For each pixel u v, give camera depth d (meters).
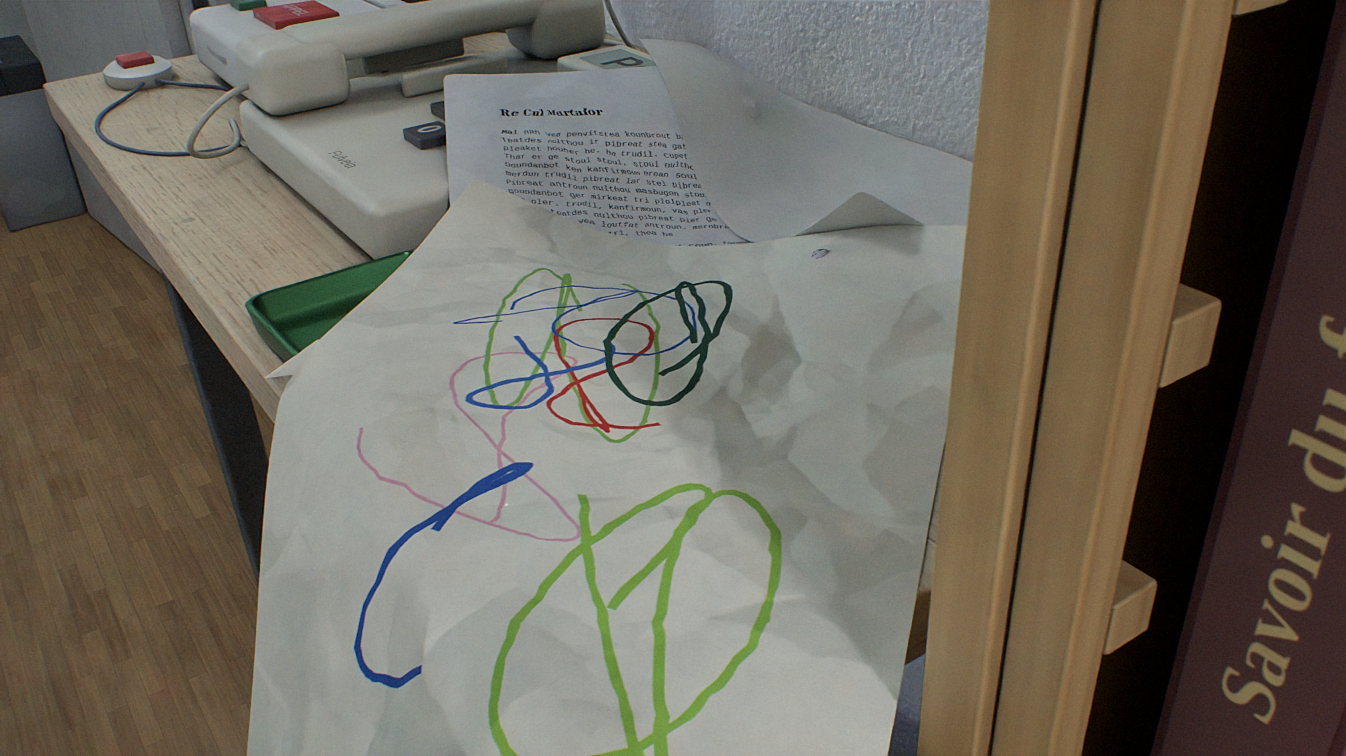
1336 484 0.197
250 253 0.515
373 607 0.323
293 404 0.380
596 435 0.359
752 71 0.715
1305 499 0.203
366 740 0.308
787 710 0.275
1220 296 0.231
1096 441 0.200
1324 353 0.191
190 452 1.795
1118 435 0.199
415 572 0.318
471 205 0.481
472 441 0.350
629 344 0.402
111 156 0.637
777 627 0.296
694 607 0.302
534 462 0.346
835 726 0.272
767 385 0.388
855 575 0.312
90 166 0.681
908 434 0.368
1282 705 0.222
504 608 0.302
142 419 1.884
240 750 1.276
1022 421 0.210
